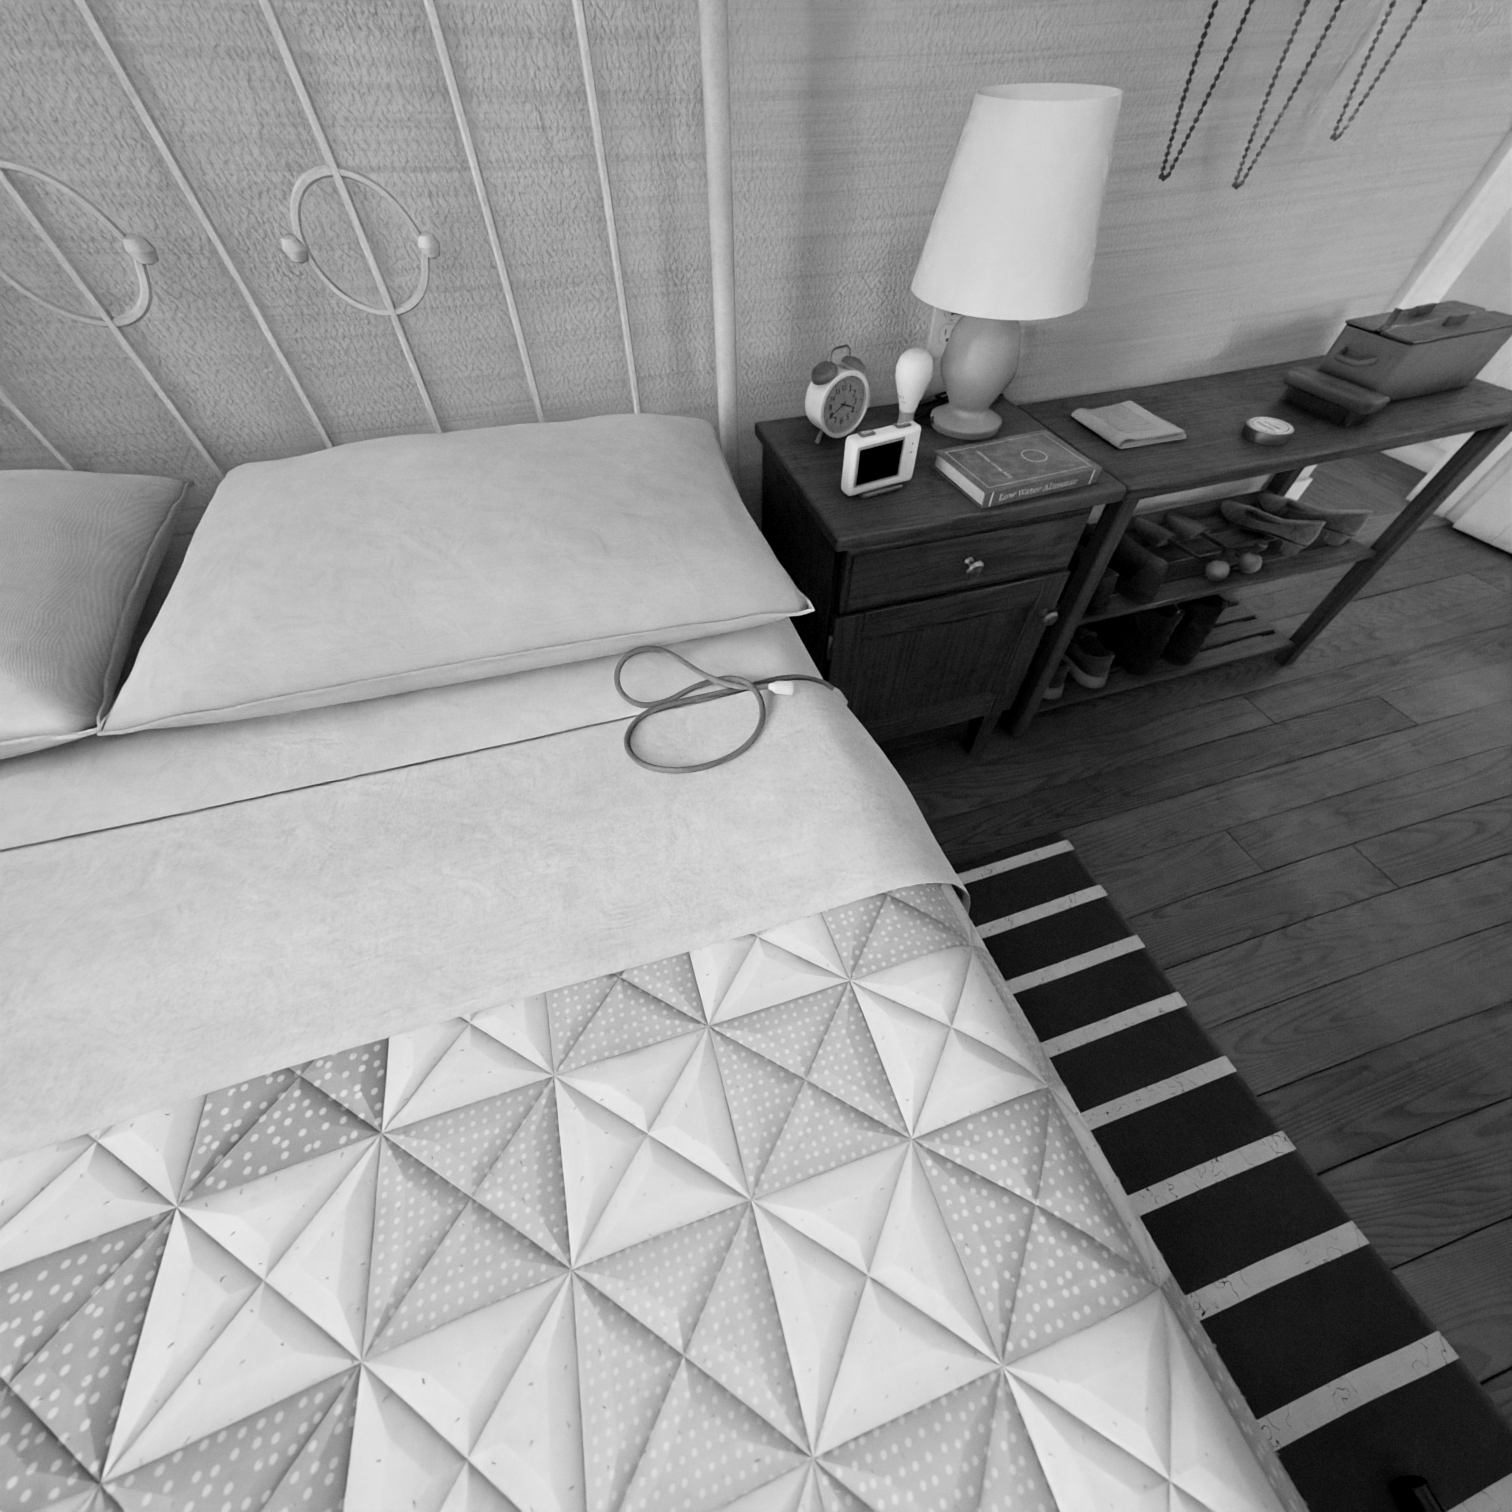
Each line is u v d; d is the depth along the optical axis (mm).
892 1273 374
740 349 1027
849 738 630
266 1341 358
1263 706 1577
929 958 491
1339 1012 1108
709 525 683
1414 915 1226
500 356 933
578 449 744
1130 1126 987
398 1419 339
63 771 614
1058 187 772
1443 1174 967
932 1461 330
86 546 677
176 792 600
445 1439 335
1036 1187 398
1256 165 1080
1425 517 1353
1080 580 1174
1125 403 1189
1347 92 1049
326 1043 450
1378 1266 889
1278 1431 794
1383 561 1432
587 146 804
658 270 916
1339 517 1400
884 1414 340
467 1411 341
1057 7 857
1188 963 1158
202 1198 398
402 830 566
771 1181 402
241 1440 337
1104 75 924
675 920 511
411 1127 420
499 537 634
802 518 1003
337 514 651
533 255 862
